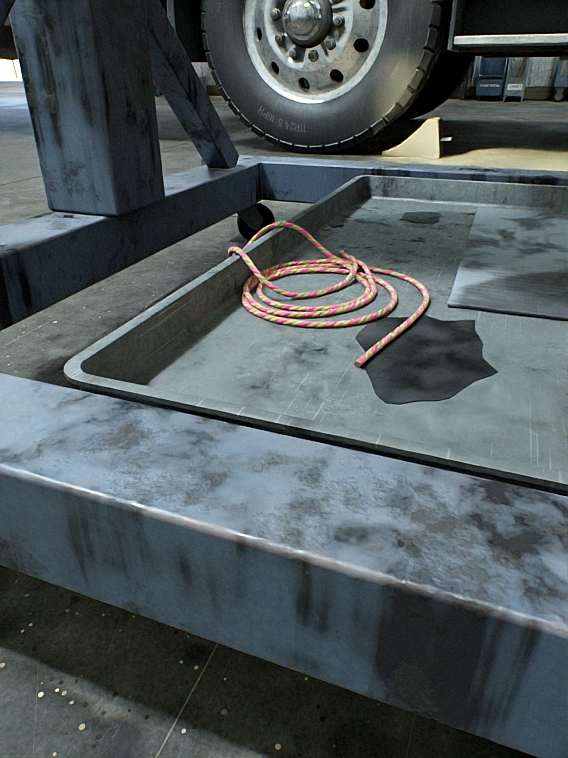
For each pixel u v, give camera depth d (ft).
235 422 1.165
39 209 5.414
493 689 0.731
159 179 2.660
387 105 8.020
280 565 0.772
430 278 2.247
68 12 2.095
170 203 2.900
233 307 1.984
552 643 0.660
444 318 1.890
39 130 2.374
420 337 1.752
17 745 1.126
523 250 2.527
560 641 0.654
